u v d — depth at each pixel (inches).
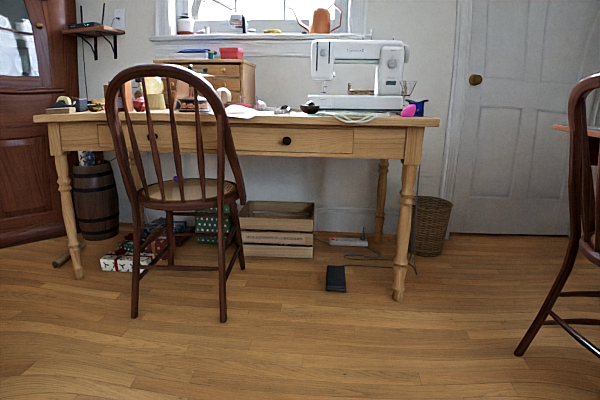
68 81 76.34
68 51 75.03
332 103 57.35
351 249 77.42
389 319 53.21
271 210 81.56
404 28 73.55
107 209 78.72
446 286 62.82
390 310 55.50
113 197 80.00
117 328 49.15
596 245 34.13
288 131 51.85
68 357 41.98
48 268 64.79
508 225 85.83
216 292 59.71
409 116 49.04
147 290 59.77
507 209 84.84
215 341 47.69
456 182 84.16
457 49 73.06
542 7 72.55
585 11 72.34
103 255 72.15
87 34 73.73
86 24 70.40
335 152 52.10
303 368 43.19
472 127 80.68
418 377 41.60
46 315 50.16
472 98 79.08
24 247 73.19
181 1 78.26
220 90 58.30
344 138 51.48
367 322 52.42
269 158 82.82
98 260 69.81
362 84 77.06
